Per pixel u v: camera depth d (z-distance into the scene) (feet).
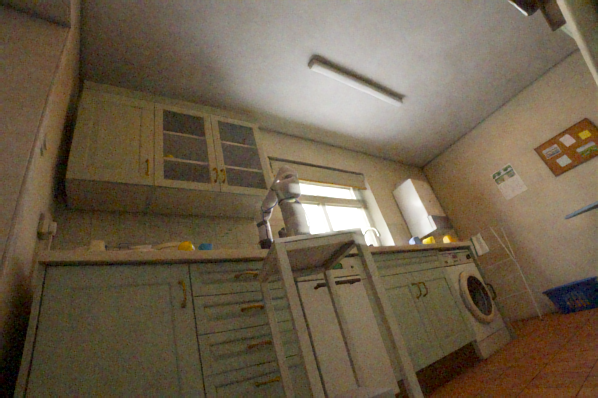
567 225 9.514
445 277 7.036
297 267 3.955
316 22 6.692
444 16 7.260
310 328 4.294
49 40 3.879
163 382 2.992
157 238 5.739
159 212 6.033
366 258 3.136
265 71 7.596
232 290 4.024
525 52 9.106
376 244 10.311
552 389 3.505
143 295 3.374
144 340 3.120
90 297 3.057
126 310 3.186
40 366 2.536
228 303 3.897
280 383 3.647
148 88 7.067
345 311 4.805
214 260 4.078
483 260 11.829
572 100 9.597
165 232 5.899
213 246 6.320
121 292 3.268
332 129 10.387
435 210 10.771
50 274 2.954
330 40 7.221
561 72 9.891
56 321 2.772
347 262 5.431
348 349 3.647
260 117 9.024
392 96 9.464
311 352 2.497
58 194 5.136
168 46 6.279
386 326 2.838
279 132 9.845
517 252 10.762
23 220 2.964
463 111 11.280
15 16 3.796
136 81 6.798
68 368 2.648
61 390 2.530
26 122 3.102
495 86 10.337
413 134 11.884
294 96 8.621
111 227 5.348
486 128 12.061
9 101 3.124
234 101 8.214
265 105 8.648
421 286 6.312
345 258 5.460
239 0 5.817
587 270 9.007
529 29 8.278
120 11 5.364
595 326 6.000
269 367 3.691
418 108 10.473
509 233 11.063
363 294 5.225
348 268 5.362
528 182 10.610
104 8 5.239
